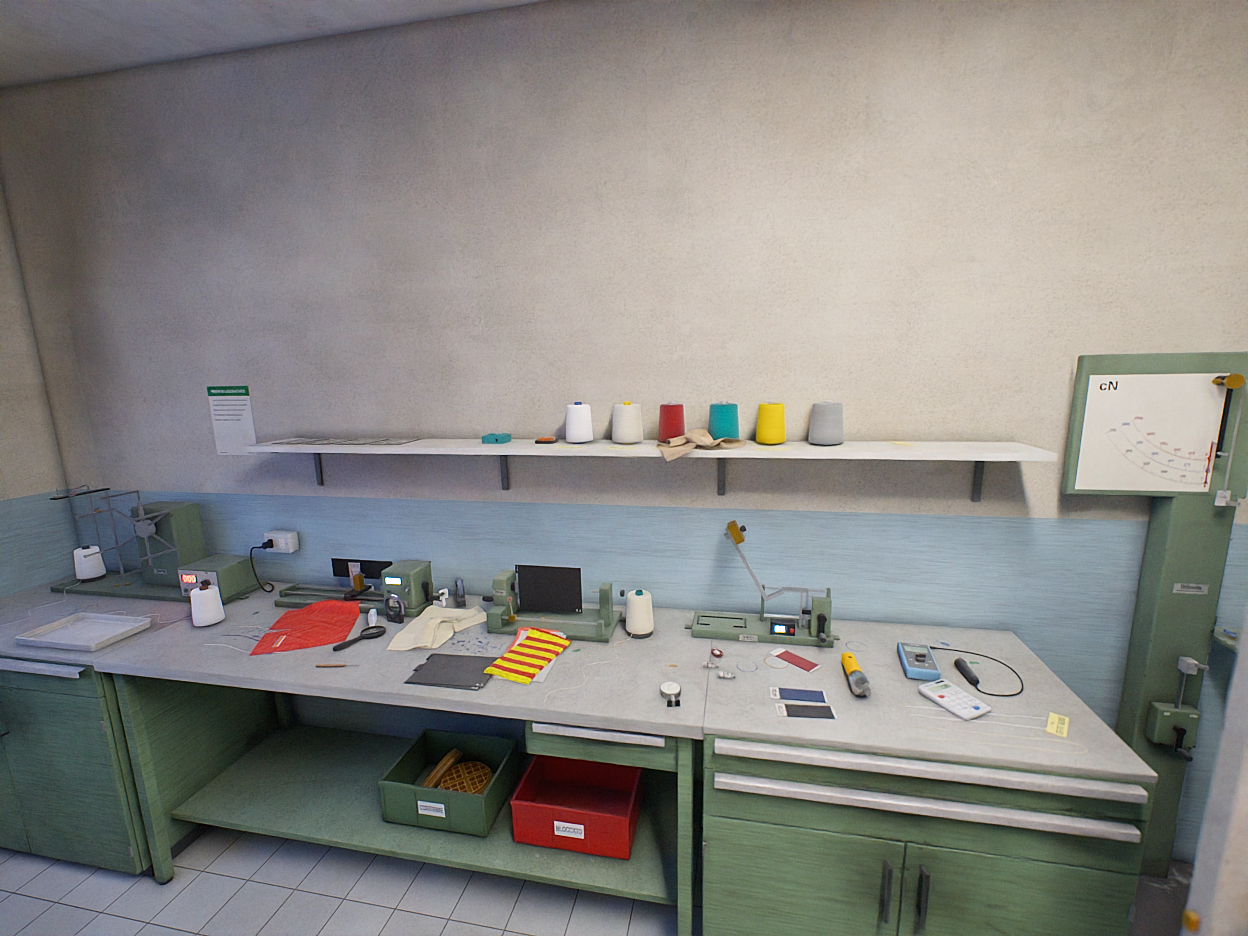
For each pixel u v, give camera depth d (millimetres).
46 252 2421
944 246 1737
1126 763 1273
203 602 2043
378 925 1861
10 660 1908
